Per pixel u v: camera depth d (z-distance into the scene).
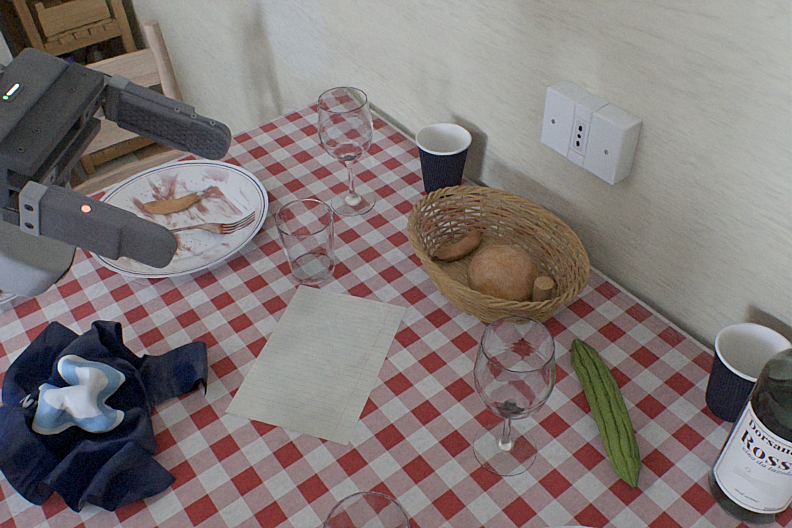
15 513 0.723
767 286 0.753
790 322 0.750
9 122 0.399
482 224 0.981
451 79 1.043
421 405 0.799
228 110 1.929
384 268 0.959
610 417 0.736
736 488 0.663
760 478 0.634
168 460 0.760
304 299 0.922
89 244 0.406
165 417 0.800
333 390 0.817
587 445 0.755
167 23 2.019
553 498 0.714
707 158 0.742
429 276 0.945
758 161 0.695
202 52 1.887
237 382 0.831
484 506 0.710
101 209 0.397
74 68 0.444
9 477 0.695
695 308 0.853
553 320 0.882
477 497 0.717
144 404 0.786
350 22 1.202
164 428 0.789
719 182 0.743
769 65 0.643
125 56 1.276
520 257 0.884
